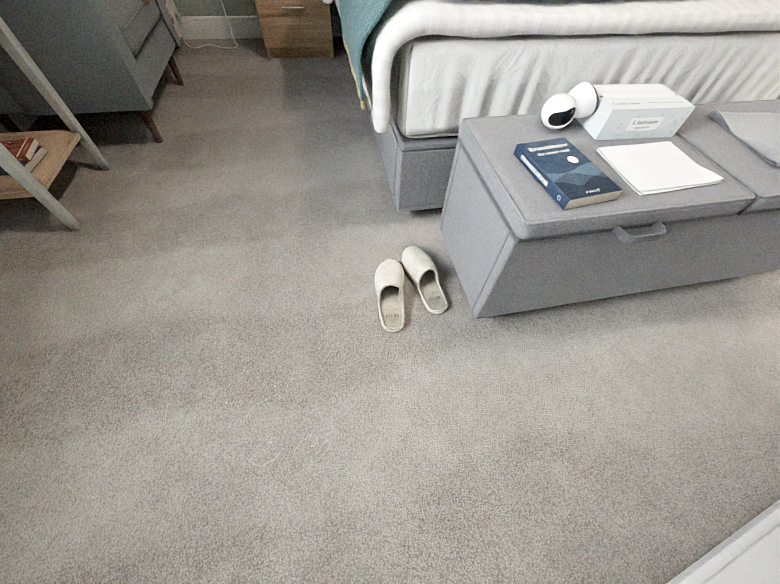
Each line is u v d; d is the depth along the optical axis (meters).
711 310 1.071
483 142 0.762
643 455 0.804
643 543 0.701
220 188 1.316
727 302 1.094
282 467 0.754
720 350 0.986
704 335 1.014
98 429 0.783
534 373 0.916
